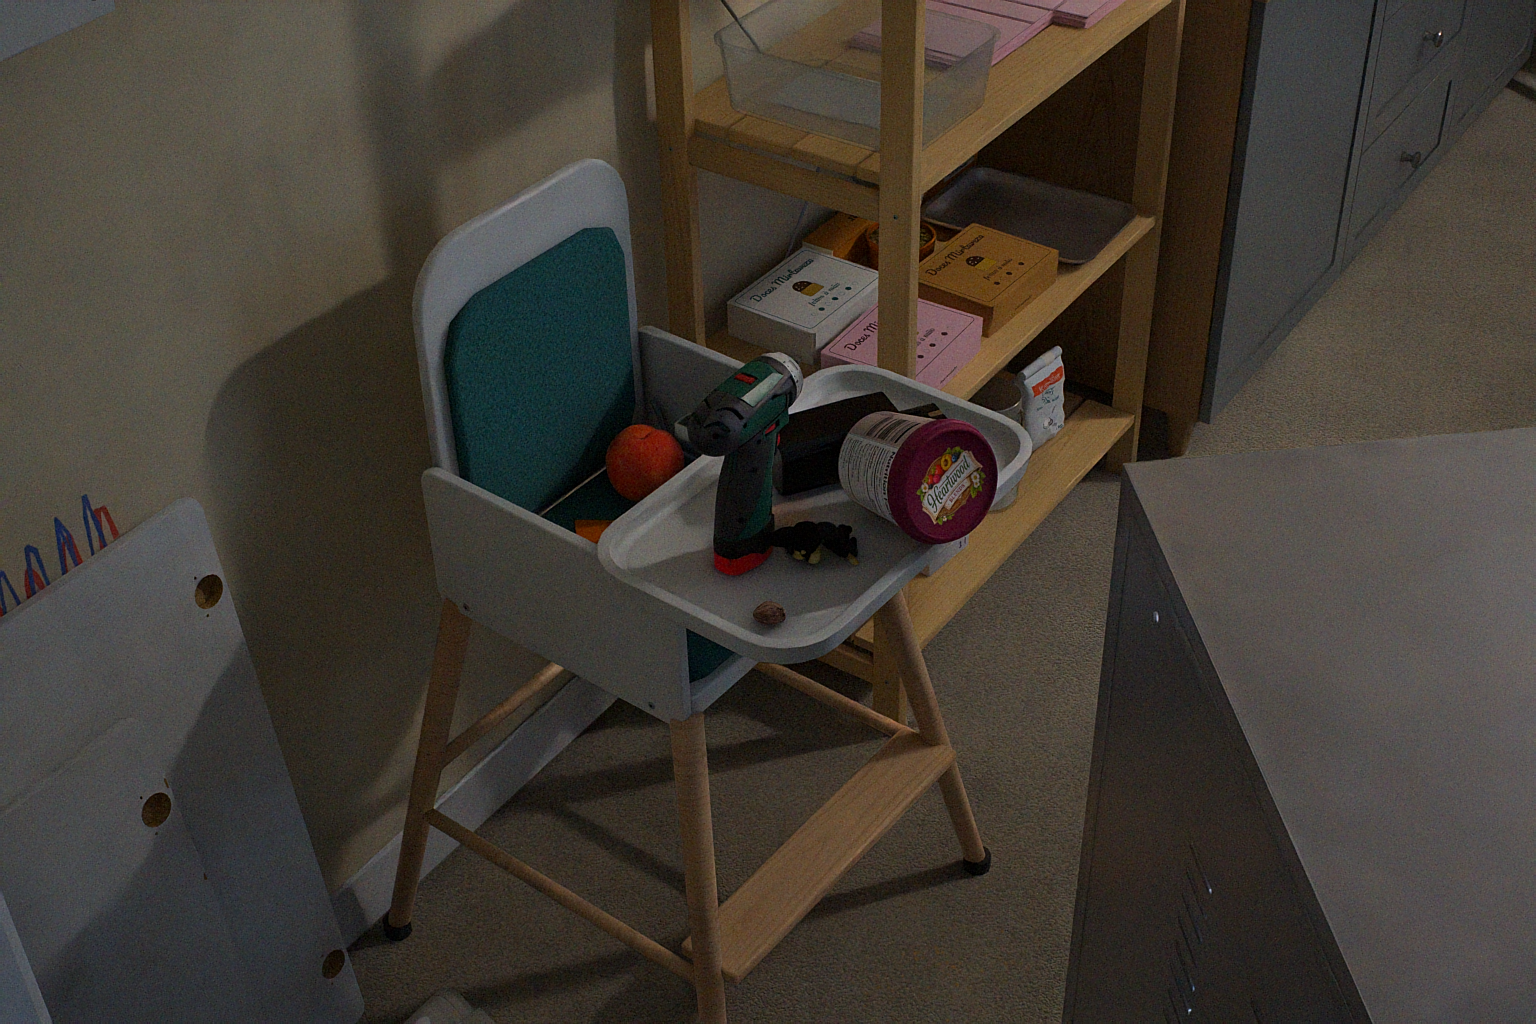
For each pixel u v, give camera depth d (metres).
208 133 1.738
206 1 1.685
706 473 1.905
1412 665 1.199
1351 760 1.136
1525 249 3.582
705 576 1.788
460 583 2.014
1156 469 1.366
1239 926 1.196
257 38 1.748
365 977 2.294
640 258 2.371
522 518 1.885
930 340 2.422
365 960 2.315
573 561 1.867
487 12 1.992
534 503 2.088
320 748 2.169
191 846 1.921
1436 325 3.380
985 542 2.730
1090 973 1.612
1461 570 1.271
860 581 1.778
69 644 1.771
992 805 2.496
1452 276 3.509
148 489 1.822
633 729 2.620
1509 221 3.665
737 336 2.523
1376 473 1.357
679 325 2.434
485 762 2.443
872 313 2.475
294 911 2.107
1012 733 2.600
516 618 1.981
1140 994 1.453
